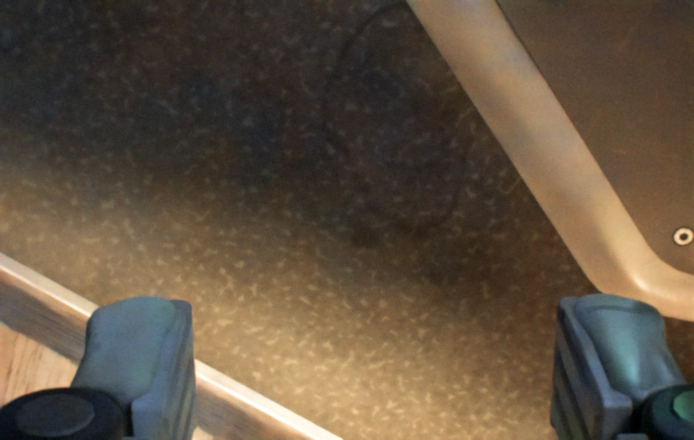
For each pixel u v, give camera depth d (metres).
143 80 0.784
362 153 0.806
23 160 0.809
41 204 0.823
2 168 0.812
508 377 0.881
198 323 0.862
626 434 0.159
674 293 0.547
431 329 0.864
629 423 0.166
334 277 0.846
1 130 0.800
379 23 0.767
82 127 0.799
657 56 0.498
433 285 0.848
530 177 0.533
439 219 0.826
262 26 0.769
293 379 0.882
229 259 0.840
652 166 0.520
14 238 0.834
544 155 0.521
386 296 0.852
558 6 0.490
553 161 0.522
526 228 0.829
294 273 0.845
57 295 0.840
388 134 0.800
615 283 0.550
